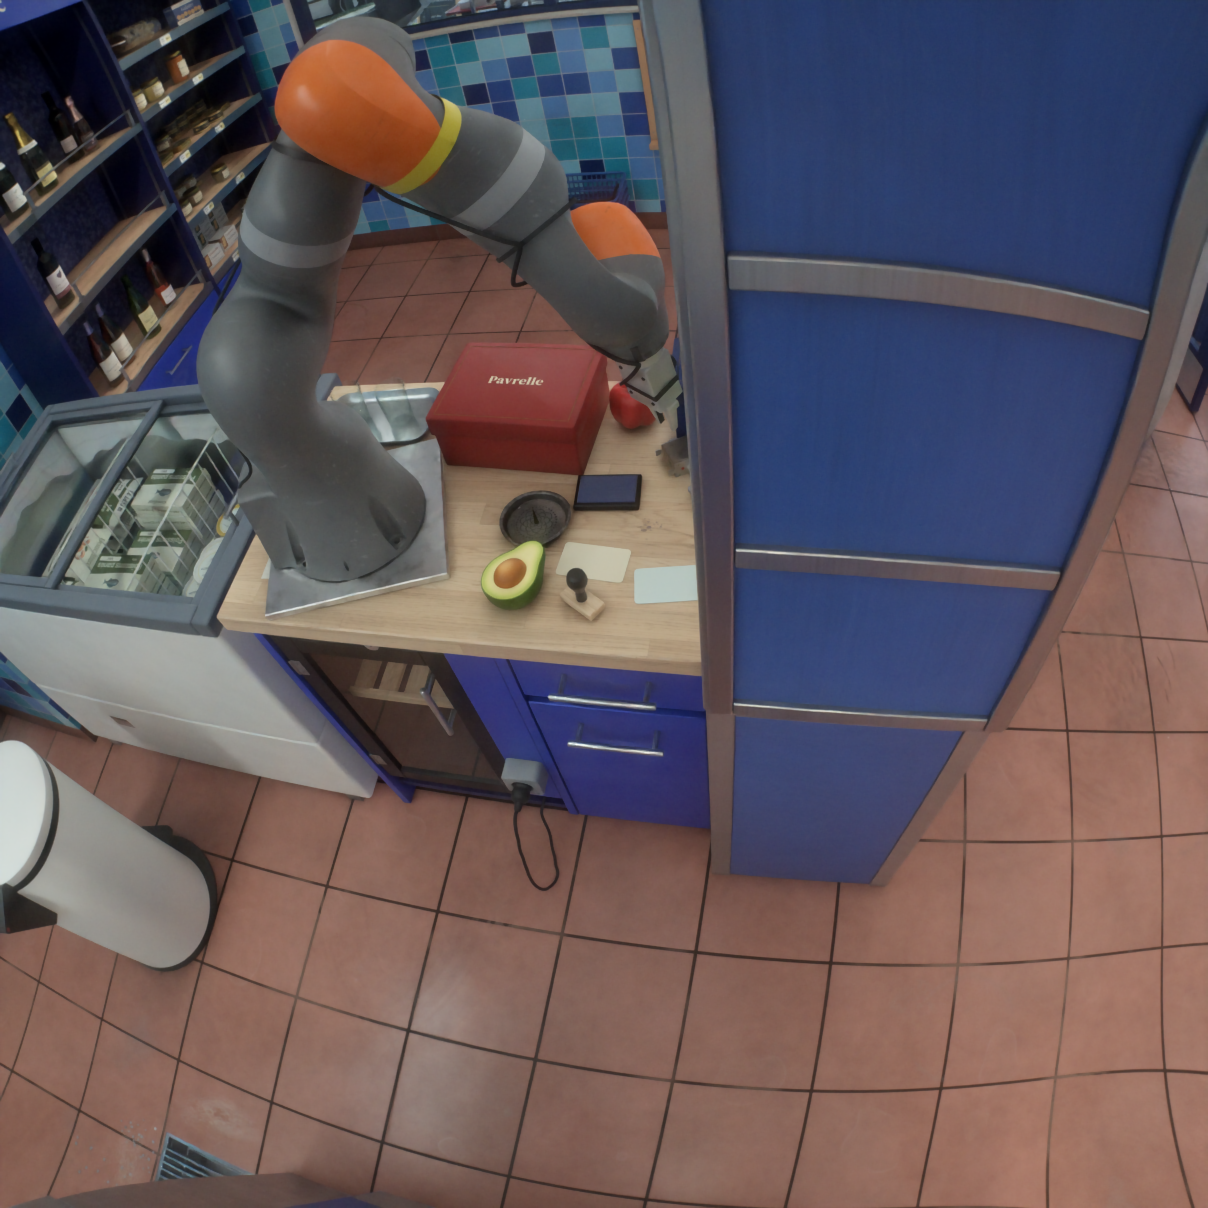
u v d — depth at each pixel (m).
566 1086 1.493
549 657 1.111
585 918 1.716
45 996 1.687
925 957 1.526
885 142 0.403
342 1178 1.386
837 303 0.510
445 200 0.742
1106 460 0.544
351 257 3.606
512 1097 1.490
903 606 0.756
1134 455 0.524
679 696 1.200
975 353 0.511
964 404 0.550
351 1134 1.457
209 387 0.907
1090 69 0.310
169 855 1.737
